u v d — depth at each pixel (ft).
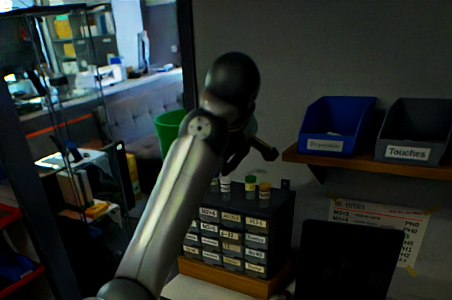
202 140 1.641
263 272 3.142
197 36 2.784
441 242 2.614
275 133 2.858
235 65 1.563
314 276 2.567
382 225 2.776
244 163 3.156
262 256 2.975
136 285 1.740
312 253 2.467
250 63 1.585
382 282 2.367
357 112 2.429
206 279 3.450
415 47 2.115
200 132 1.635
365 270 2.370
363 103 2.382
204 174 1.678
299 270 2.593
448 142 2.003
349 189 2.774
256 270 3.095
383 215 2.731
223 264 3.327
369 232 2.212
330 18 2.264
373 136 2.487
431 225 2.590
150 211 1.696
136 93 13.935
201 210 3.072
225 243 3.125
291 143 2.830
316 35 2.354
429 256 2.714
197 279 3.518
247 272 3.201
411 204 2.588
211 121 1.626
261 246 2.981
